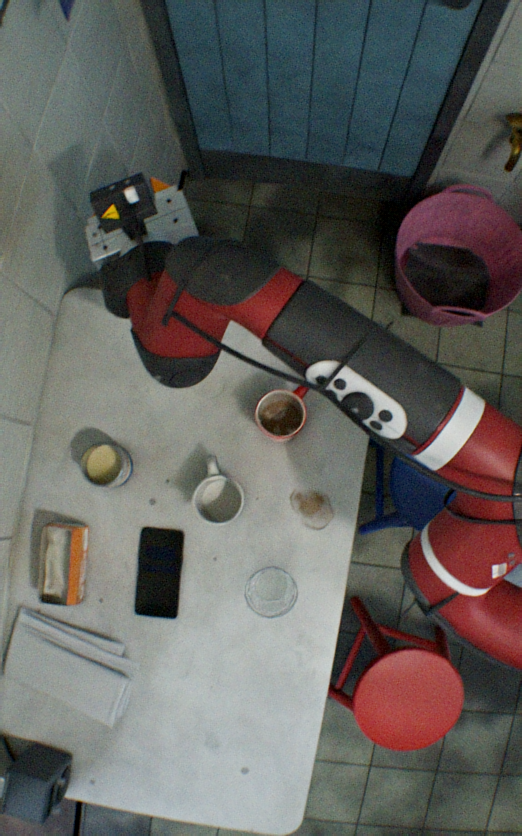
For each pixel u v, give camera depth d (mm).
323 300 643
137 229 722
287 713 1125
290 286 644
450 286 1948
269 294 636
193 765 1116
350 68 1337
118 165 1385
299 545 1156
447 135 1518
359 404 636
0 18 536
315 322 632
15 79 836
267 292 637
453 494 1462
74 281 1264
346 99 1464
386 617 1861
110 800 1109
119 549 1159
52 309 1175
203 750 1119
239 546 1157
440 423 635
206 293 644
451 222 1888
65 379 1192
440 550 709
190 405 1184
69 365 1194
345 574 1150
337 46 1265
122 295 792
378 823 1792
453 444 636
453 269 1933
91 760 1118
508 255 1819
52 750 1105
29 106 902
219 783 1111
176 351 724
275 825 1101
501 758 1808
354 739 1823
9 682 1134
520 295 1955
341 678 1689
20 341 1058
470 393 654
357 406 639
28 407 1139
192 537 1160
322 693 1128
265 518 1162
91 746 1121
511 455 634
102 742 1121
